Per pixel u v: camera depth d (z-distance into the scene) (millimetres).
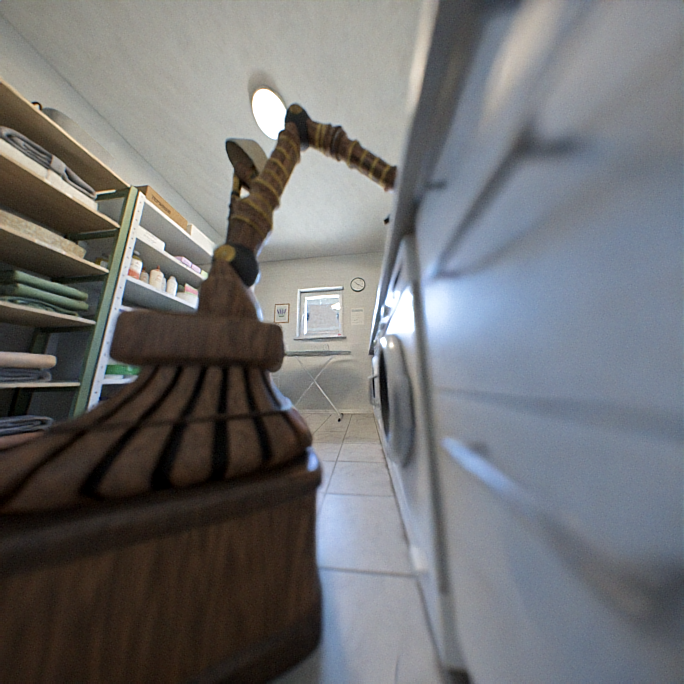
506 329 154
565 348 110
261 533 317
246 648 284
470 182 196
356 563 461
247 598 295
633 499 84
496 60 155
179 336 404
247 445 348
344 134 708
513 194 142
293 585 322
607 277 90
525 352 137
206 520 286
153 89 1274
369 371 2595
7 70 1021
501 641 173
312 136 720
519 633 151
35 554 221
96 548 240
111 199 1266
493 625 183
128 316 378
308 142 750
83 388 966
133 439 304
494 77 158
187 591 271
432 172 293
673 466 72
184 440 323
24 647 213
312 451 469
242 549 304
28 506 238
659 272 74
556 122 110
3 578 216
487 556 189
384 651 311
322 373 2661
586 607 103
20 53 1063
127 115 1396
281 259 3082
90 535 240
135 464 285
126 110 1370
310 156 1672
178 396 371
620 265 85
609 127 87
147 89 1274
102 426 301
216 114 1399
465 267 211
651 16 74
